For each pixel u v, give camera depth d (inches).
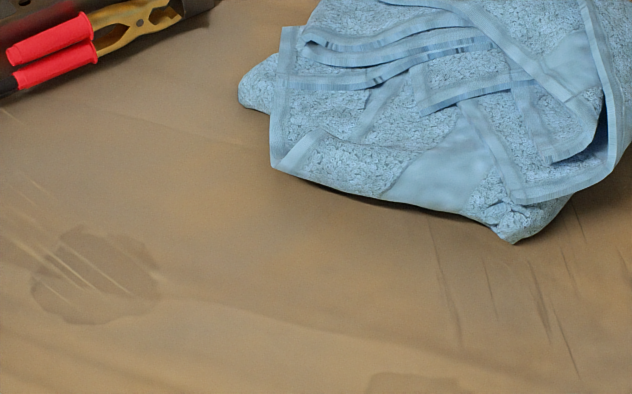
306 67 31.43
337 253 29.08
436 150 28.78
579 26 29.34
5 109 32.54
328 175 28.88
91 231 29.80
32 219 30.11
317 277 28.66
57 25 32.54
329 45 31.32
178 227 29.77
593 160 28.33
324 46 31.35
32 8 32.05
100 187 30.68
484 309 27.90
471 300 28.07
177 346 27.61
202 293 28.51
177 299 28.43
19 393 26.98
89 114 32.29
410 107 30.12
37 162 31.29
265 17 34.39
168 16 33.76
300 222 29.71
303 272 28.77
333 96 30.91
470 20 30.13
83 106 32.49
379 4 32.40
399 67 30.73
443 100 29.67
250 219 29.84
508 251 28.91
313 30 31.34
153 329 27.93
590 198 29.82
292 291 28.44
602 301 27.90
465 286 28.33
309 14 34.39
